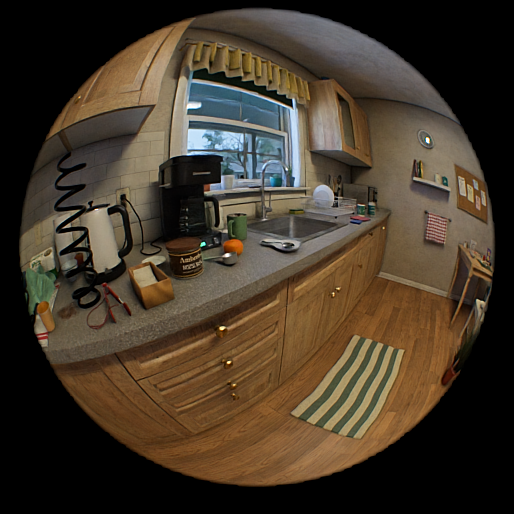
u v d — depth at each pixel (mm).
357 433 452
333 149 1370
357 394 785
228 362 493
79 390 138
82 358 174
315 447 452
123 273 495
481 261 588
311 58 1025
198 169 608
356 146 1553
